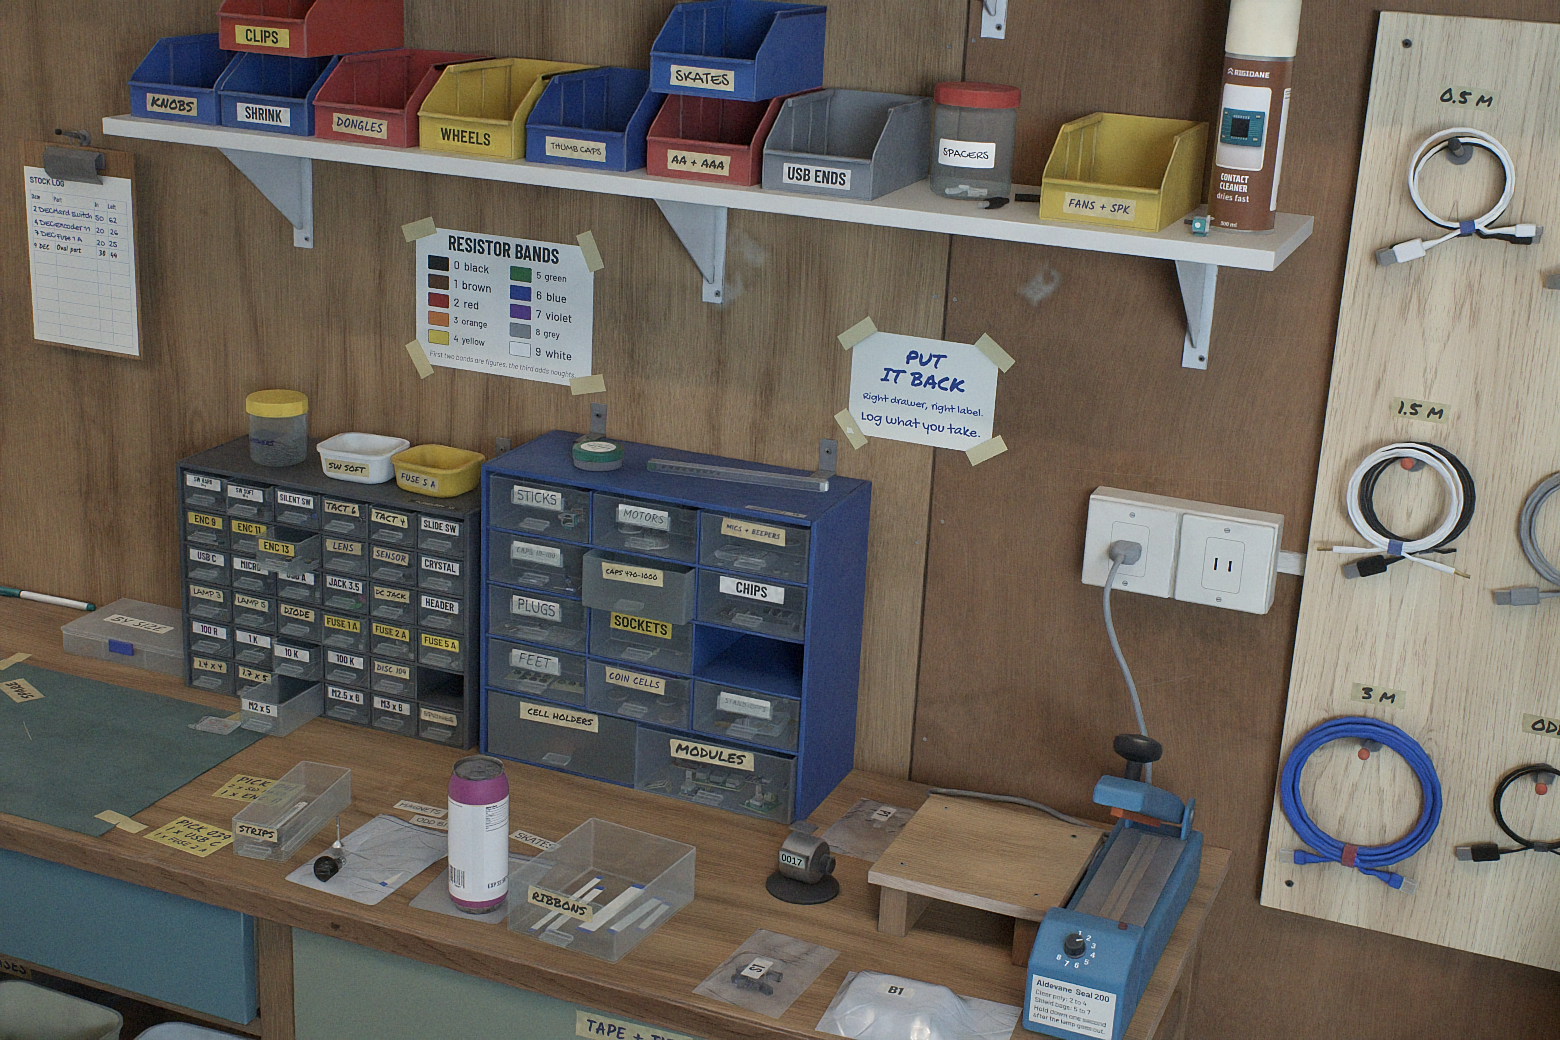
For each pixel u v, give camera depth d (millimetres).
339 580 2162
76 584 2512
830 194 1806
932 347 2008
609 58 2058
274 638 2301
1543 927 1903
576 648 2082
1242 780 2006
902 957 1797
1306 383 1880
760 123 1839
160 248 2330
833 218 1788
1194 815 1912
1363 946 2004
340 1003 1863
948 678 2097
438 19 2119
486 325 2193
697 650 2028
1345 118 1806
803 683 1982
